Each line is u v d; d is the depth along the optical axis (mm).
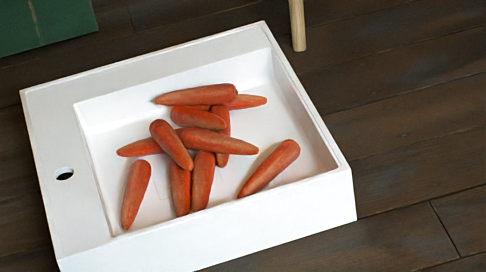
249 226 1853
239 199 1826
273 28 2411
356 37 2340
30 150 2202
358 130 2103
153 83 2131
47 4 2419
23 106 2120
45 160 1986
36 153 2001
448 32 2306
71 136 2029
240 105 2113
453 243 1842
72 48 2467
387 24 2360
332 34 2361
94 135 2141
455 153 2012
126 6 2572
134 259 1824
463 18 2337
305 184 1834
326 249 1872
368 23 2374
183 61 2162
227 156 2010
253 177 1930
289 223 1875
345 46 2320
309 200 1857
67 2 2429
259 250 1891
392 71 2230
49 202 1891
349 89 2204
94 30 2487
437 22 2339
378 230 1889
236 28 2220
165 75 2135
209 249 1858
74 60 2429
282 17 2440
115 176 2037
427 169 1990
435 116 2102
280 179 1965
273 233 1878
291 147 1969
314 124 1955
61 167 1964
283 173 1976
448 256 1819
